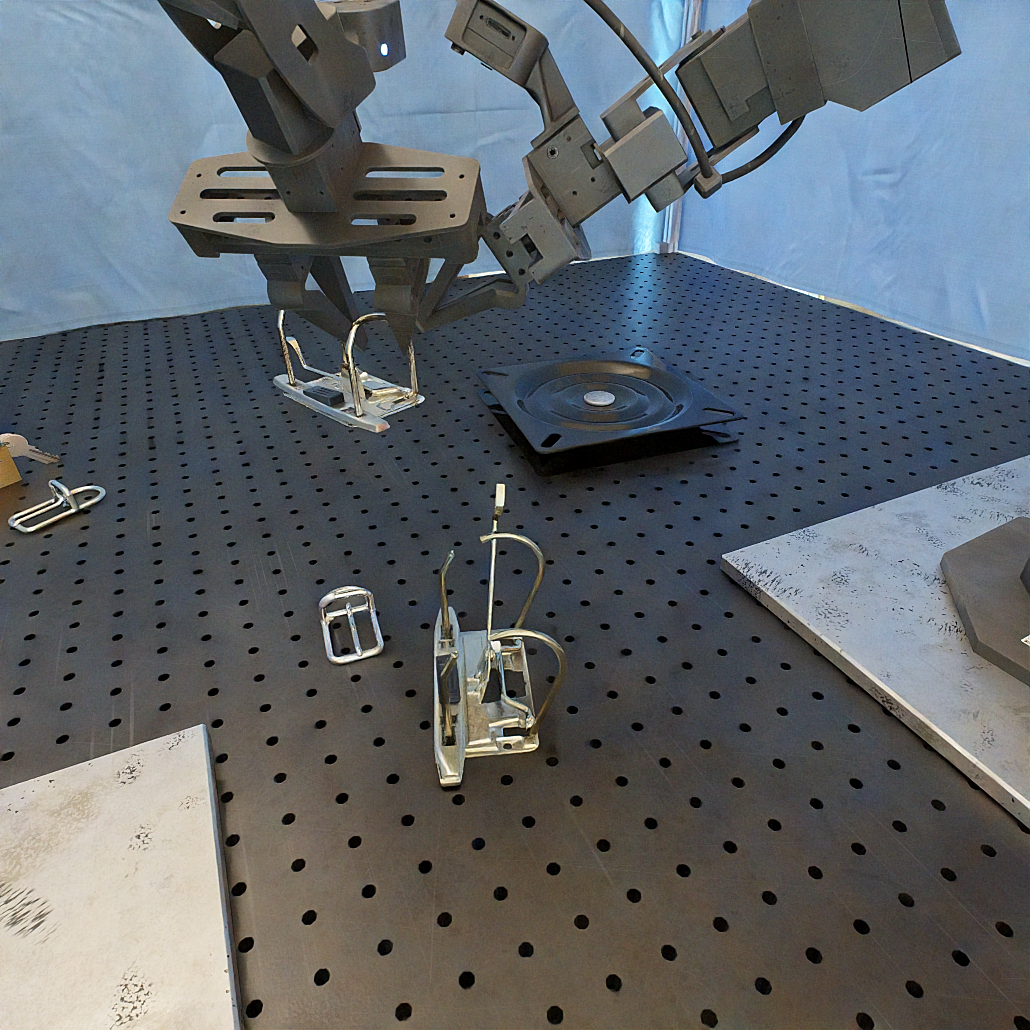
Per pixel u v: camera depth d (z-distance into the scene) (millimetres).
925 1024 254
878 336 877
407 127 1022
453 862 310
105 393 774
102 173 905
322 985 269
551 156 378
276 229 327
